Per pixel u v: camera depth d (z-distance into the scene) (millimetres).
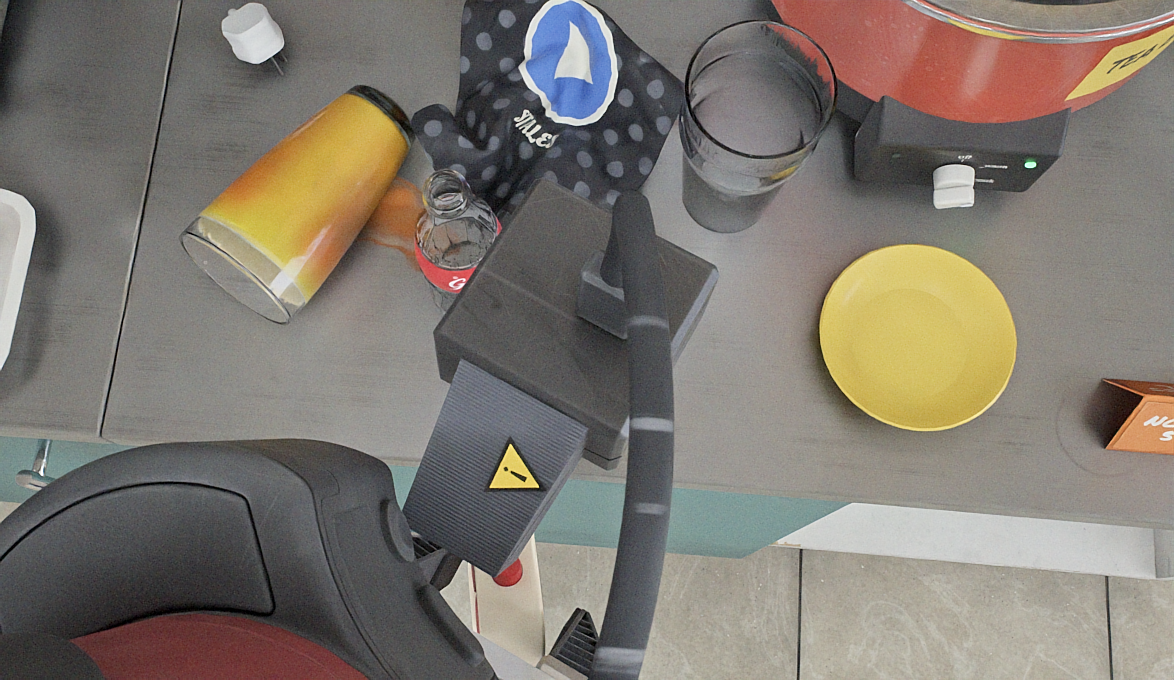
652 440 148
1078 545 1441
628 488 147
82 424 720
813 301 740
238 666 150
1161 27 602
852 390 706
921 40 618
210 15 794
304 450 201
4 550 181
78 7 795
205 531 176
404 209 756
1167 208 756
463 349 216
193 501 177
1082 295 740
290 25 792
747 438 716
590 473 712
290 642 167
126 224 754
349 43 788
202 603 176
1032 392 724
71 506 183
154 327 736
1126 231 752
